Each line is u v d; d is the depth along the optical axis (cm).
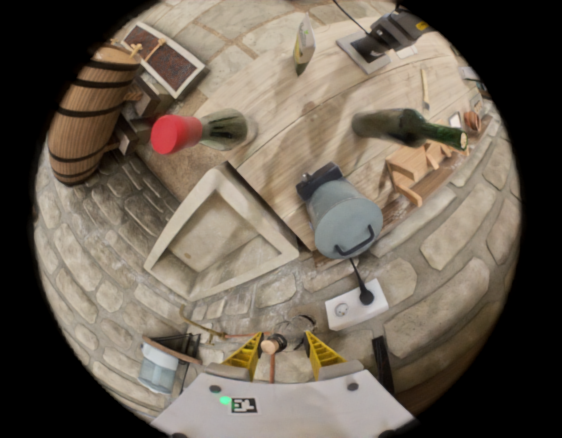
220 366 5.8
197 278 102.5
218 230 85.2
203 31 47.5
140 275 71.9
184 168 122.5
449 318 11.4
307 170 39.5
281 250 57.9
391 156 33.9
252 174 40.4
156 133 8.4
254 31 55.2
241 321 56.3
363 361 20.1
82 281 27.3
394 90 23.8
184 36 46.0
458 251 18.7
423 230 32.7
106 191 66.7
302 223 48.7
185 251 96.9
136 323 48.5
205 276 94.5
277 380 26.4
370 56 17.9
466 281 12.4
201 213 79.2
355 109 29.5
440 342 9.8
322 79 26.0
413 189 38.2
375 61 19.1
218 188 44.8
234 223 82.2
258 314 55.7
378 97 26.3
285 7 35.5
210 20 39.5
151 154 111.5
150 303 66.4
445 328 10.7
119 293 49.6
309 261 60.9
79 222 37.4
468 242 16.9
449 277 18.2
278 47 21.1
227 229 84.6
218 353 46.3
